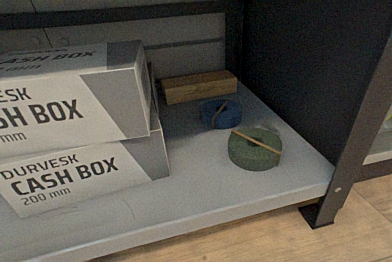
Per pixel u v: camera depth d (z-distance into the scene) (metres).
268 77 0.524
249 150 0.334
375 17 0.258
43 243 0.252
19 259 0.240
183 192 0.303
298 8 0.380
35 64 0.259
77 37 0.538
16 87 0.213
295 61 0.413
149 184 0.319
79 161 0.268
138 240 0.265
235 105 0.462
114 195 0.305
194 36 0.606
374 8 0.258
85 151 0.264
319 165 0.332
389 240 0.339
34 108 0.227
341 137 0.337
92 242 0.249
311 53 0.368
